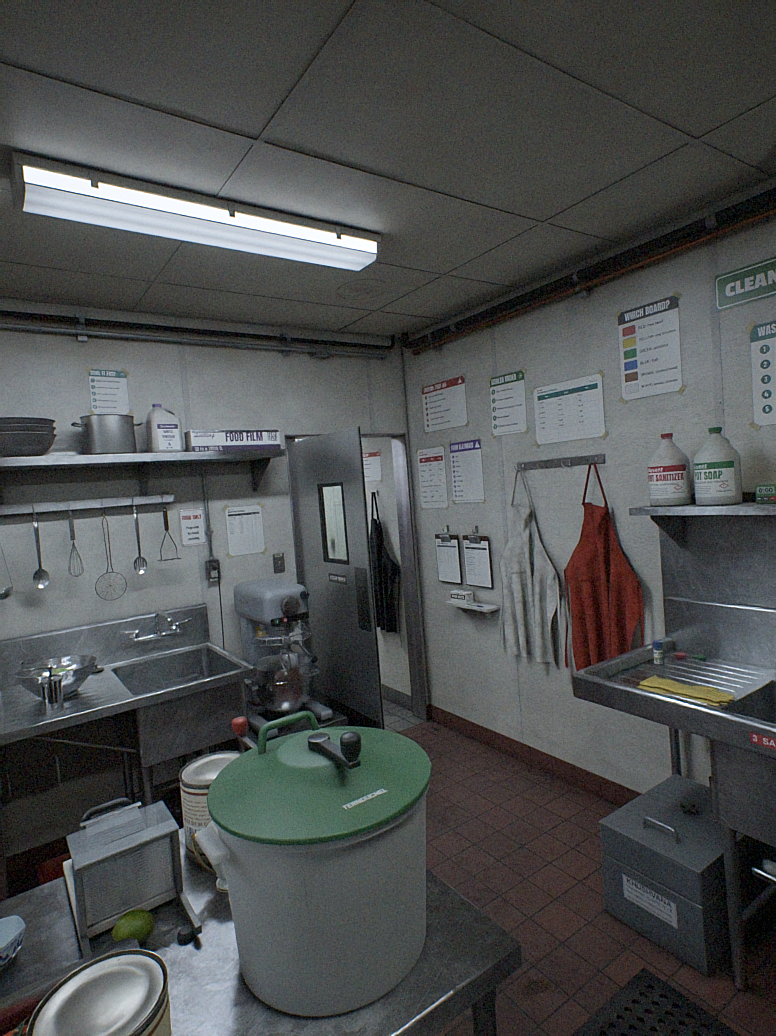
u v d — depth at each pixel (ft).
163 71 4.588
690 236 7.948
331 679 11.194
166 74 4.621
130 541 10.025
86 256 7.777
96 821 4.083
